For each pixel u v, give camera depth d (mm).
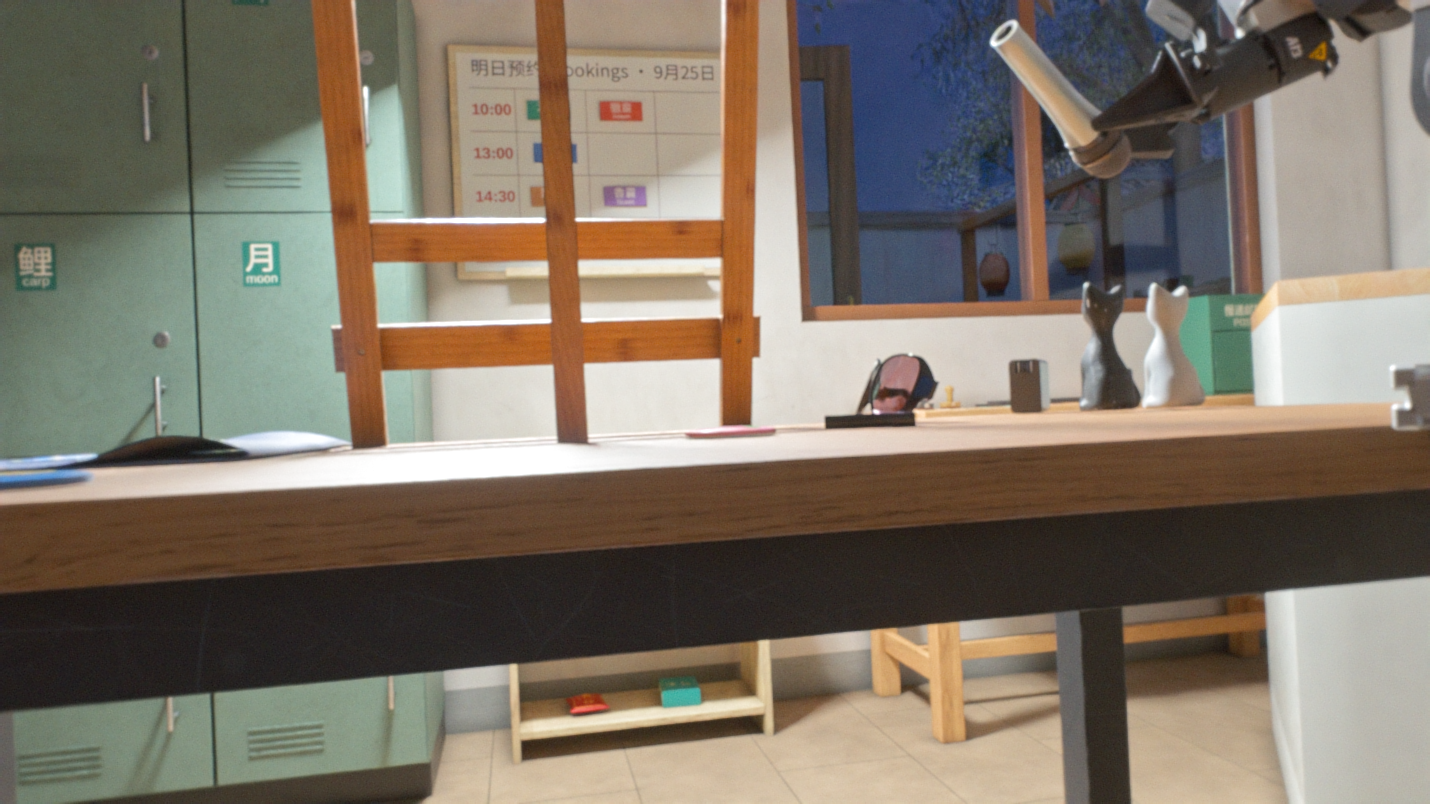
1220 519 420
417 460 456
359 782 1980
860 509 317
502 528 294
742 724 2377
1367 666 1441
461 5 2445
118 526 273
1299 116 2925
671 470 305
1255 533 424
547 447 579
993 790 1903
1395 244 2966
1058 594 404
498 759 2210
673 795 1953
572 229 698
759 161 2590
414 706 1956
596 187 2485
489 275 2430
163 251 1881
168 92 1889
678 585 373
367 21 1965
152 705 1862
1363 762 1444
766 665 2284
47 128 1846
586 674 2473
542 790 2012
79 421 1847
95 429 1852
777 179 2599
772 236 2593
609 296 2504
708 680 2535
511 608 360
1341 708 1456
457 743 2335
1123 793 991
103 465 563
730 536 308
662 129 2522
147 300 1874
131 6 1879
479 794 2006
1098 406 841
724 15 821
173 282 1884
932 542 394
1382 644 1432
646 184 2511
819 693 2594
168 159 1886
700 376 2547
